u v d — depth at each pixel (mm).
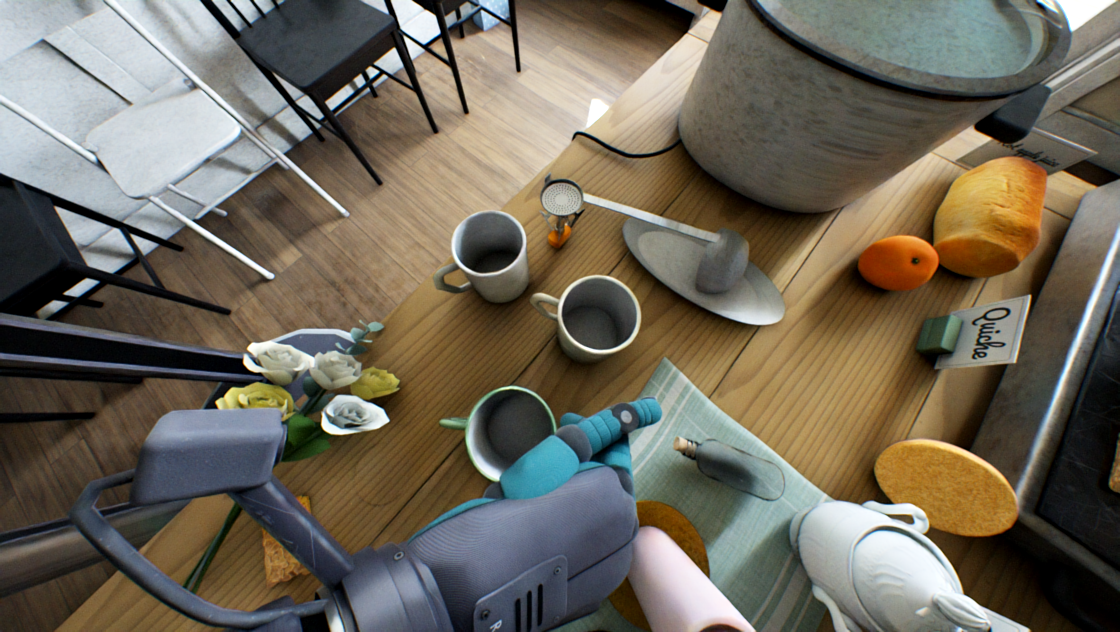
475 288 359
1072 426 276
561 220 366
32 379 1150
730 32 324
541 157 1404
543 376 365
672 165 455
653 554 259
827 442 335
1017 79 245
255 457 80
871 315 377
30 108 901
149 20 960
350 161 1430
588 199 415
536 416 344
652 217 369
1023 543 279
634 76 1546
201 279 1261
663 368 363
